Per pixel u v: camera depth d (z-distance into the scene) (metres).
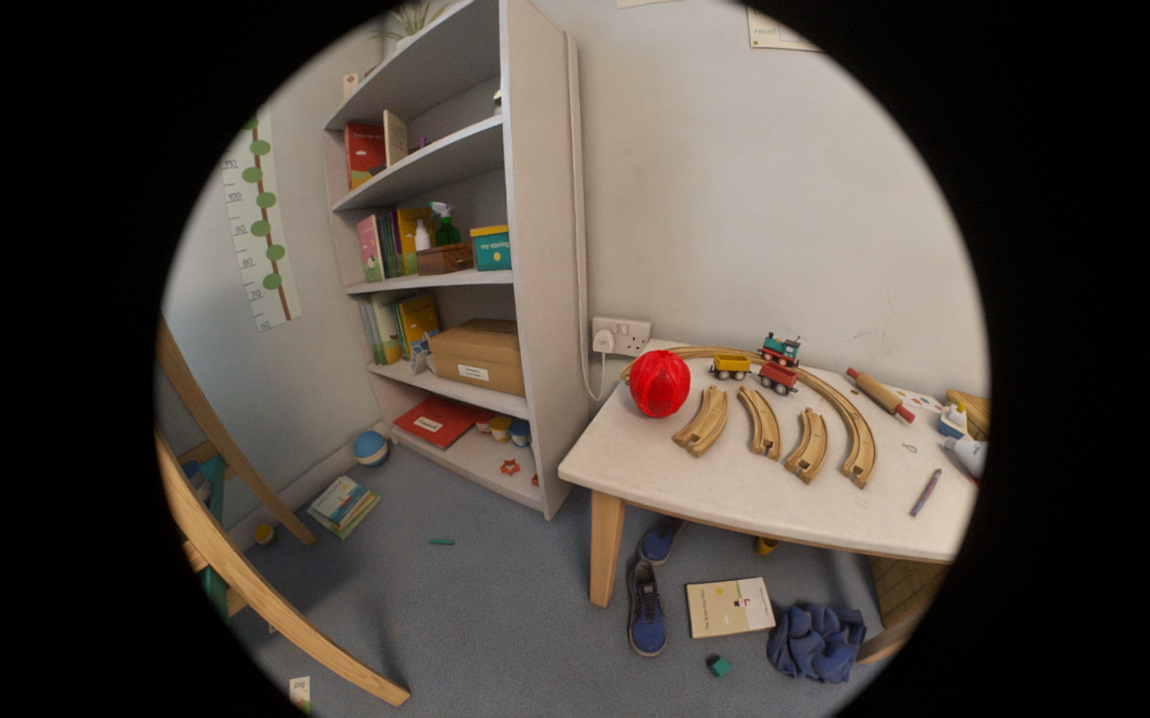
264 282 0.562
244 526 0.546
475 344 0.661
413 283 0.600
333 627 0.435
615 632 0.496
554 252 0.546
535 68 0.338
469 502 0.837
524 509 0.817
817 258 0.448
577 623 0.520
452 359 0.719
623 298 0.698
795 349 0.477
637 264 0.644
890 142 0.257
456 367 0.726
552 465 0.722
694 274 0.595
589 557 0.673
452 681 0.390
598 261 0.682
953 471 0.213
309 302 0.717
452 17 0.265
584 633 0.498
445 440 0.927
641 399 0.374
